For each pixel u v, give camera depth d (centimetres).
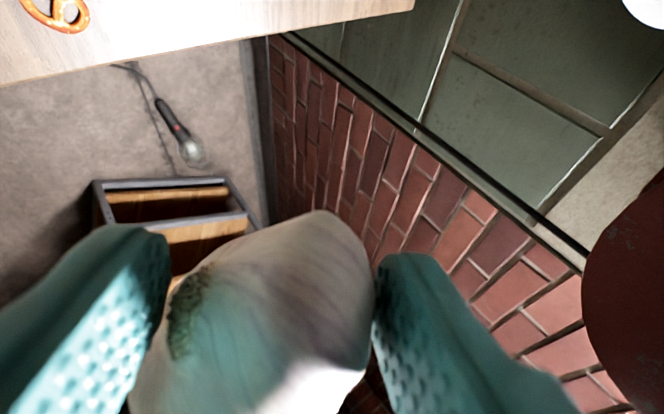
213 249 129.0
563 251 37.1
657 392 22.4
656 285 19.9
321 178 105.2
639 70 25.4
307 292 5.4
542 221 30.8
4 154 85.0
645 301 20.8
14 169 88.9
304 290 5.4
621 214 20.0
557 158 33.5
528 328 59.1
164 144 112.6
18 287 114.8
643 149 27.3
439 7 37.2
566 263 37.8
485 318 68.5
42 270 116.3
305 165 112.6
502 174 39.6
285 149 120.7
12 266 108.0
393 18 43.3
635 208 19.2
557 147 33.0
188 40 25.5
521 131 35.4
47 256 113.7
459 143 43.1
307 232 6.1
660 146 26.3
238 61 107.8
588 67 28.1
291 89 96.9
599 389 51.8
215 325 5.8
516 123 35.5
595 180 31.4
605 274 22.2
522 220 40.3
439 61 40.3
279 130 117.6
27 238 104.7
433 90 43.3
